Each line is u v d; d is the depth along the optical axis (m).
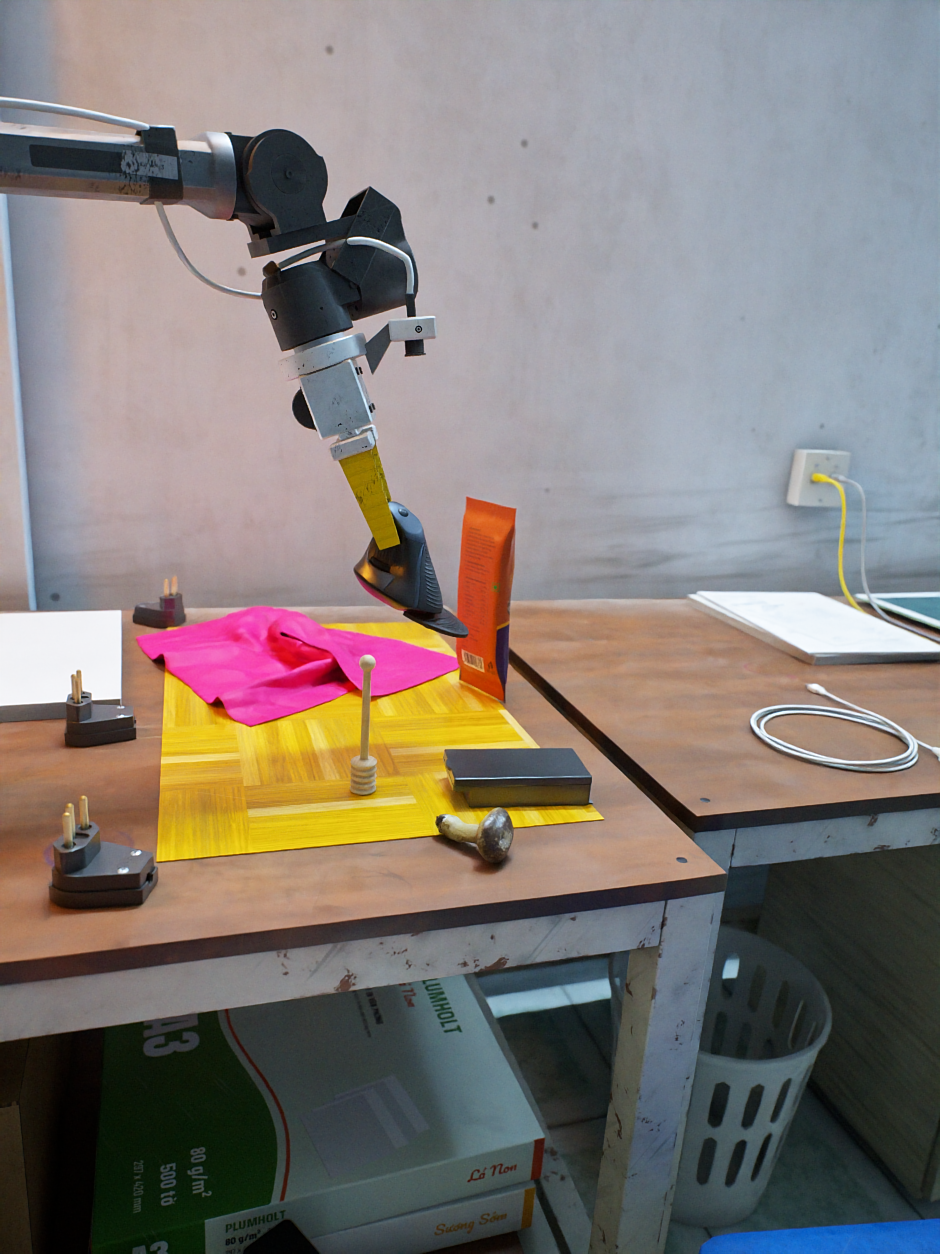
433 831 0.643
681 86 1.218
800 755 0.813
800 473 1.426
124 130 1.042
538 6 1.136
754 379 1.381
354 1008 1.055
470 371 1.245
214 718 0.813
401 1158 0.860
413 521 0.727
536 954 0.592
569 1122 1.325
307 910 0.543
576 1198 1.022
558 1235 0.991
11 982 0.483
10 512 1.087
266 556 1.235
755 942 1.296
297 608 1.190
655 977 0.630
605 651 1.098
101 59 1.016
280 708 0.840
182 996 0.522
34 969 0.485
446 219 1.177
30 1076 0.761
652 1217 0.702
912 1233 0.702
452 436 1.264
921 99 1.329
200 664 0.937
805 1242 0.688
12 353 1.041
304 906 0.546
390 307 0.706
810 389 1.415
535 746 0.801
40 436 1.109
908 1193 1.247
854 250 1.368
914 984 1.201
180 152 0.592
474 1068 0.977
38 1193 0.786
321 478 1.227
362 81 1.101
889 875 1.240
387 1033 1.019
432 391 1.238
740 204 1.292
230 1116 0.894
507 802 0.685
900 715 0.949
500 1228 0.904
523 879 0.592
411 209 1.161
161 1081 0.930
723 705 0.941
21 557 1.105
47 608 1.170
